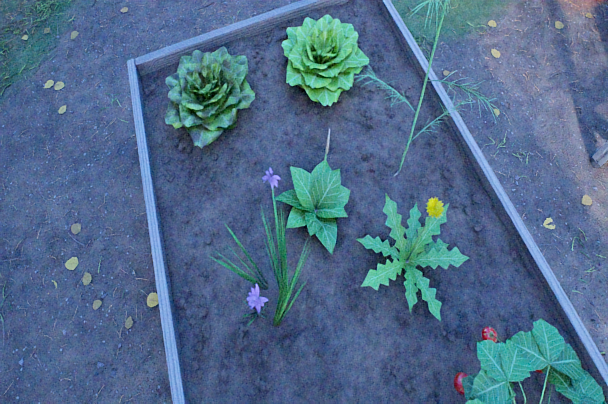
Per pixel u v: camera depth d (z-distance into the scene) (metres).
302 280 0.774
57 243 1.224
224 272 0.781
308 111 0.960
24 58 1.587
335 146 0.924
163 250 0.788
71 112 1.452
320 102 0.911
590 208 1.254
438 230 0.741
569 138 1.375
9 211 1.272
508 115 1.422
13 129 1.424
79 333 1.099
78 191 1.301
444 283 0.759
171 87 0.919
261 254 0.802
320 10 1.113
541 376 0.681
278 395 0.687
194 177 0.889
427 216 0.829
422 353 0.701
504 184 1.297
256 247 0.806
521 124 1.402
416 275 0.742
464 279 0.775
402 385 0.689
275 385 0.696
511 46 1.576
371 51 1.053
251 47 1.066
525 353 0.584
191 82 0.898
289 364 0.707
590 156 1.339
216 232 0.815
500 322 0.731
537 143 1.367
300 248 0.795
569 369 0.564
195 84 0.882
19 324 1.111
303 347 0.718
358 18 1.107
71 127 1.426
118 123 1.428
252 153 0.905
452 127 0.917
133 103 0.937
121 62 1.566
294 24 1.093
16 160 1.364
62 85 1.514
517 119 1.412
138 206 1.277
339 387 0.685
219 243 0.815
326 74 0.907
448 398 0.676
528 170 1.320
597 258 1.178
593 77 1.504
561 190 1.281
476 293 0.757
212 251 0.801
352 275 0.787
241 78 0.921
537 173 1.314
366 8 1.122
